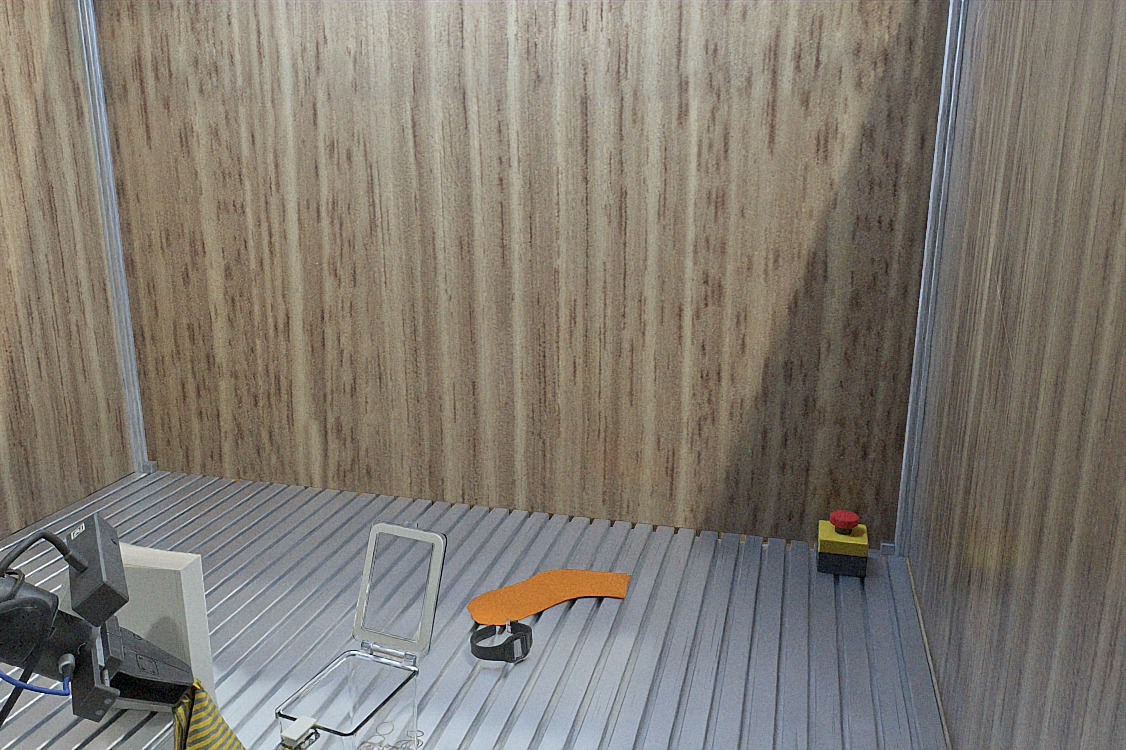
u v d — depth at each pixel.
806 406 1.379
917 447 1.332
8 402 1.432
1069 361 0.638
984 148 1.000
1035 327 0.735
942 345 1.193
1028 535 0.712
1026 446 0.737
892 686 1.059
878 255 1.299
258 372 1.615
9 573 0.710
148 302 1.638
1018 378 0.778
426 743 0.961
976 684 0.858
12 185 1.412
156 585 0.970
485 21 1.361
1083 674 0.564
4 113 1.390
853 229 1.299
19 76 1.411
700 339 1.396
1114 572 0.524
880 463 1.371
